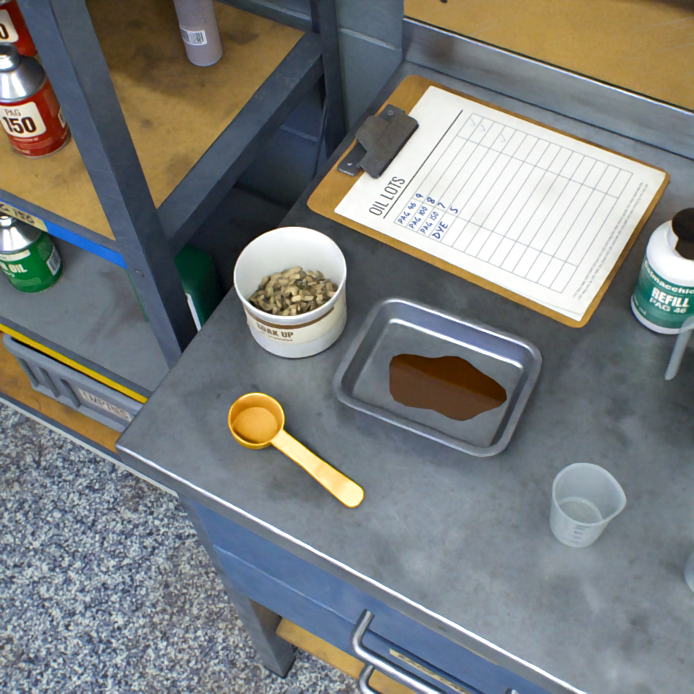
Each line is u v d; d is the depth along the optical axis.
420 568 0.822
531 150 1.057
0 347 1.906
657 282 0.875
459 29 1.072
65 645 1.712
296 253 0.956
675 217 0.849
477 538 0.834
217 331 0.960
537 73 1.058
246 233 1.535
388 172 1.051
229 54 1.198
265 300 0.955
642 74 0.994
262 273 0.960
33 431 1.941
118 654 1.699
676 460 0.861
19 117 1.068
